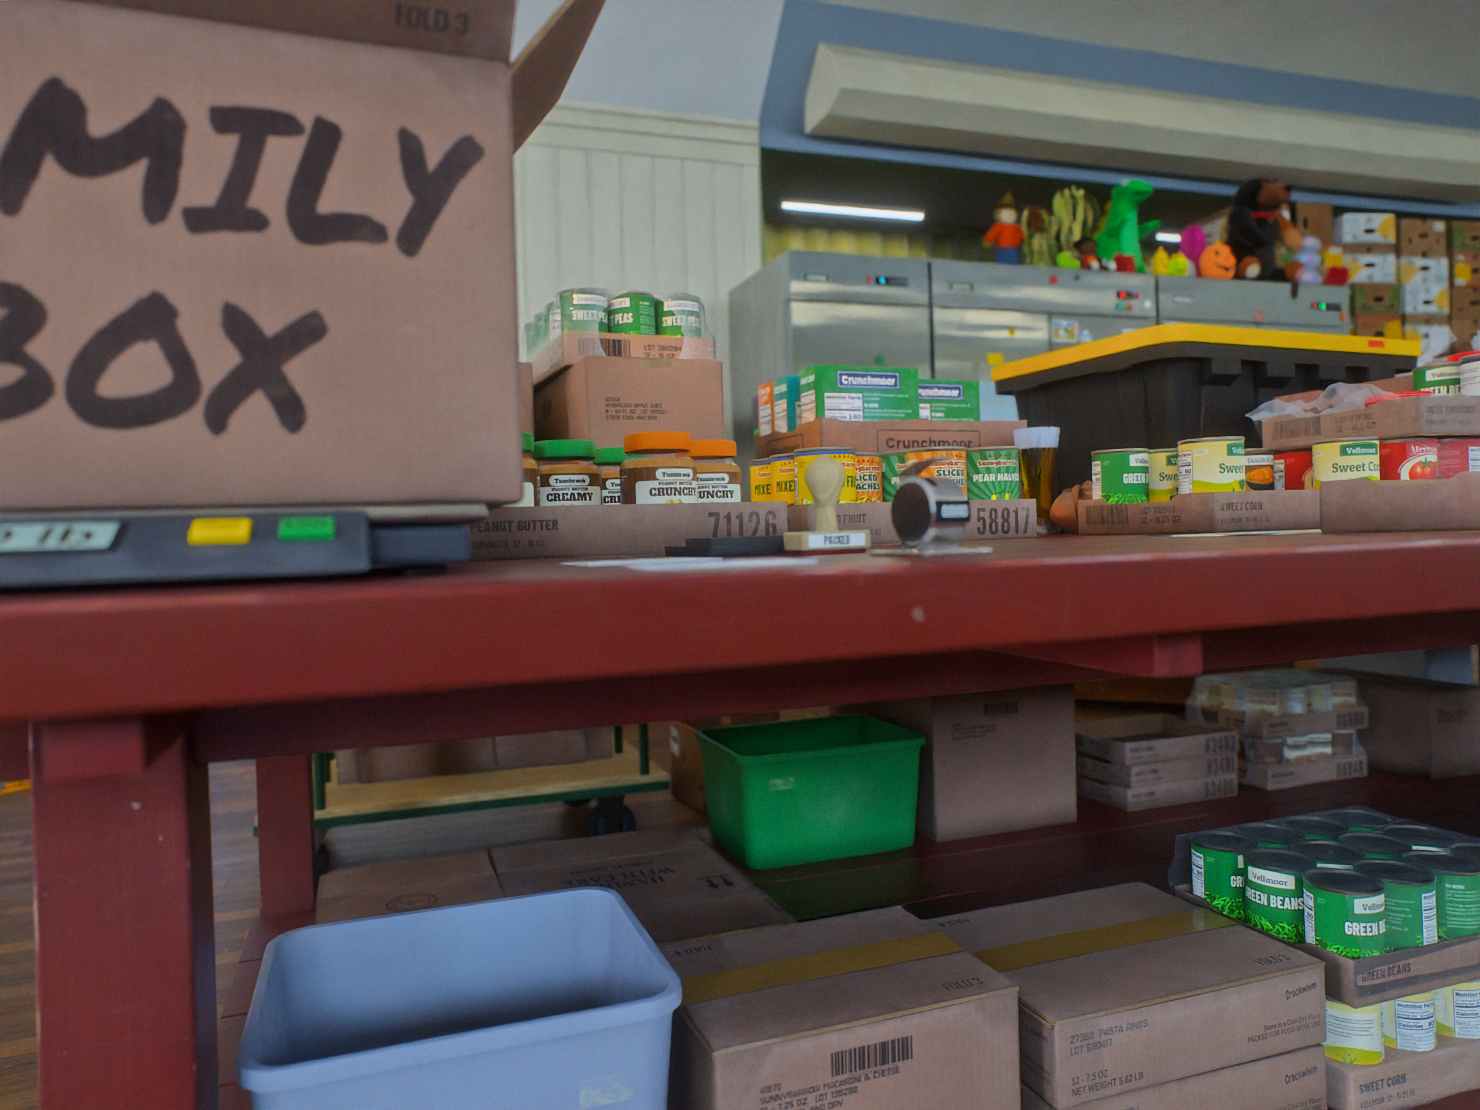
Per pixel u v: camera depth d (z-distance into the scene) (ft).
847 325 15.276
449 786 7.843
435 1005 3.205
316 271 1.750
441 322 1.826
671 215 18.080
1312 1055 3.301
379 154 1.788
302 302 1.742
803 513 3.741
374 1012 3.146
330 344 1.759
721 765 6.296
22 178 1.599
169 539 1.563
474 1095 2.432
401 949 3.186
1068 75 19.596
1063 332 16.550
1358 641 3.359
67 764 1.385
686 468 3.193
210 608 1.296
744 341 16.814
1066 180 20.989
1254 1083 3.225
